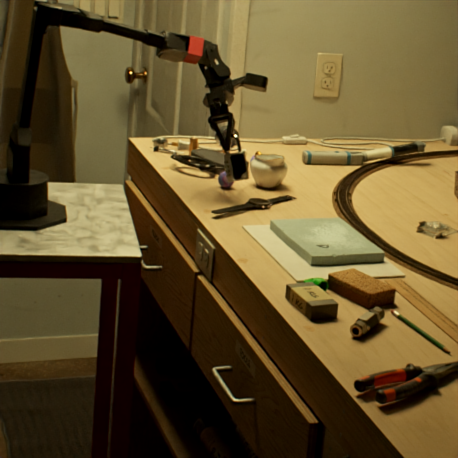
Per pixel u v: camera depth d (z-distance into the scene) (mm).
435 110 3286
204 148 2928
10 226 2419
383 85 3205
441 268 2295
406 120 3261
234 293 2216
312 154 2906
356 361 1843
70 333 4144
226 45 3070
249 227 2393
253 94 3072
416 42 3206
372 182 2824
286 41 3065
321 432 1892
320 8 3075
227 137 2526
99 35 3892
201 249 2384
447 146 3248
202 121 3274
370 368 1824
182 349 3135
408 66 3217
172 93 3556
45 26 2406
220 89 2549
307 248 2251
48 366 4086
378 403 1713
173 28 3543
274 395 1974
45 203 2495
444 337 1971
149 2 3800
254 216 2479
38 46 2418
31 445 3553
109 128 3992
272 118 3111
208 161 2742
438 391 1772
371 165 2945
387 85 3209
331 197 2670
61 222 2492
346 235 2349
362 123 3213
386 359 1862
